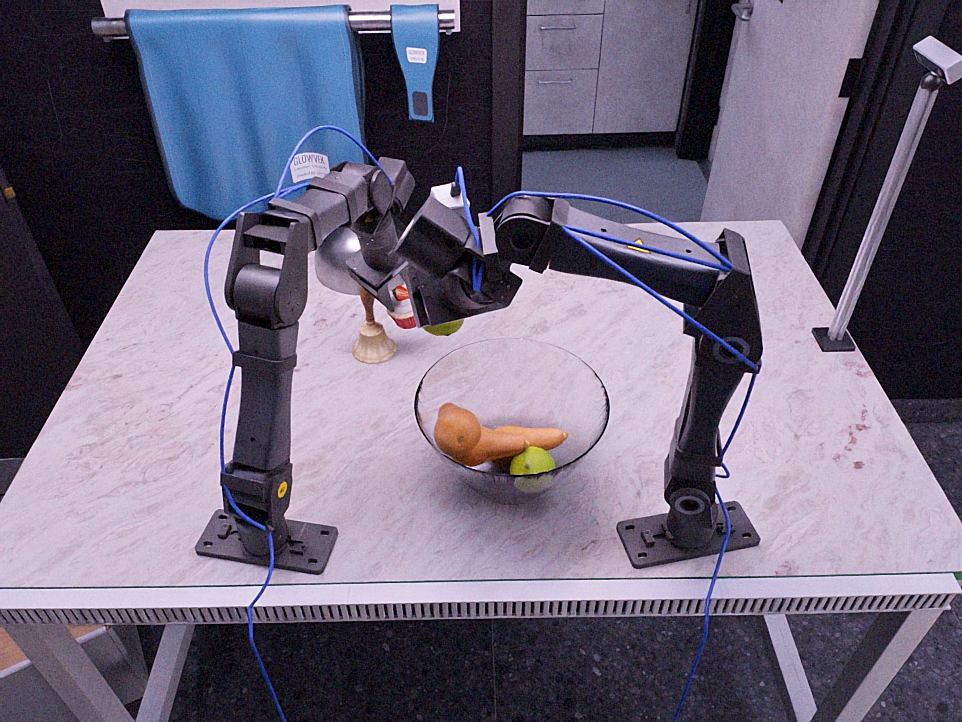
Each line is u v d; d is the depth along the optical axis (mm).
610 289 1533
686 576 1032
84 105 1724
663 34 3562
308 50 1542
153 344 1418
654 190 3634
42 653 1172
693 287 774
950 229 1988
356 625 1947
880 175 1867
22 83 1687
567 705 1787
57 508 1132
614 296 1515
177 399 1306
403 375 1345
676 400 1288
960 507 2203
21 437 2111
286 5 1588
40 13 1591
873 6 1741
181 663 1675
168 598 1020
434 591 1022
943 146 1832
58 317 1849
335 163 1695
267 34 1521
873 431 1229
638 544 1059
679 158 3871
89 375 1355
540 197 799
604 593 1017
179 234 1708
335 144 1664
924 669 1839
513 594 1017
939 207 1944
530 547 1069
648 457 1193
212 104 1607
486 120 1765
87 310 2107
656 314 1468
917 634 1164
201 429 1251
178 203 1893
